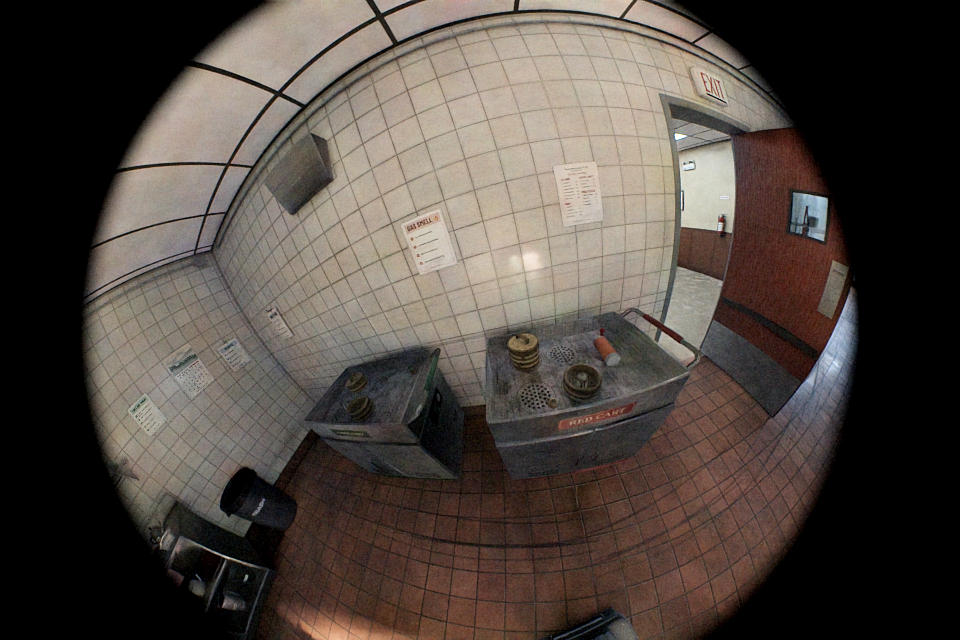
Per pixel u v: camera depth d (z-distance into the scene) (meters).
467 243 0.804
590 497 0.723
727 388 0.703
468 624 0.287
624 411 0.477
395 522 0.853
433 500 0.970
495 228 0.756
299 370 1.512
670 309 1.784
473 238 0.789
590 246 0.746
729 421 0.544
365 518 0.881
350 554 0.634
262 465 0.975
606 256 0.758
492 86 0.406
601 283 0.836
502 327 1.037
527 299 0.931
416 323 1.069
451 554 0.648
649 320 0.642
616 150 0.482
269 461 1.061
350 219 0.754
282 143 0.465
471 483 1.030
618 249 0.729
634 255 0.728
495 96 0.433
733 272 0.624
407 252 0.843
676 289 2.099
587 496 0.735
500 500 0.885
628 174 0.529
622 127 0.412
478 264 0.854
